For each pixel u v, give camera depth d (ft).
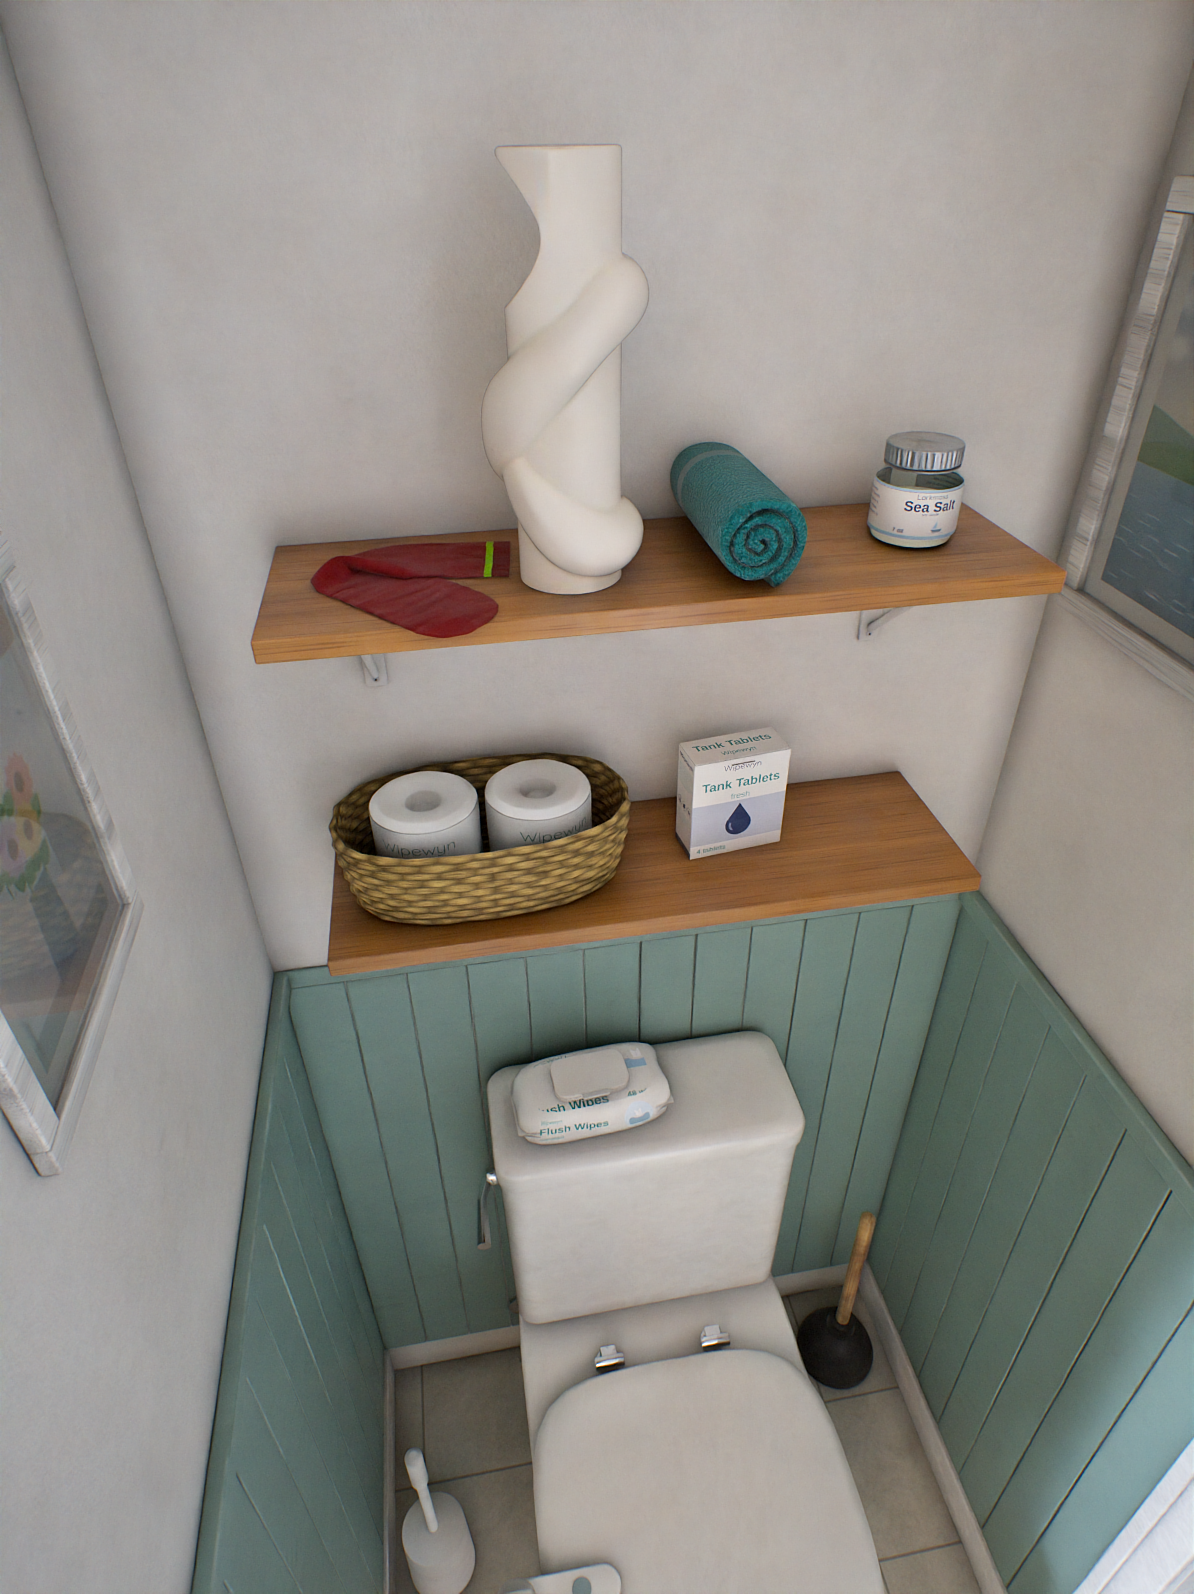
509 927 3.083
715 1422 4.094
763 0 2.350
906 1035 4.735
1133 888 3.184
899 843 3.413
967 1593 4.815
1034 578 2.637
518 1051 4.304
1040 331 2.922
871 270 2.740
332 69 2.279
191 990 2.721
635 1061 4.062
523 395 2.237
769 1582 3.646
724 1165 4.051
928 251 2.739
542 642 3.213
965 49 2.480
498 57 2.321
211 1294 2.597
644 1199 4.091
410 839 2.959
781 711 3.540
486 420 2.359
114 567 2.472
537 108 2.392
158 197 2.358
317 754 3.301
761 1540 3.754
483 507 2.925
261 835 3.445
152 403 2.609
